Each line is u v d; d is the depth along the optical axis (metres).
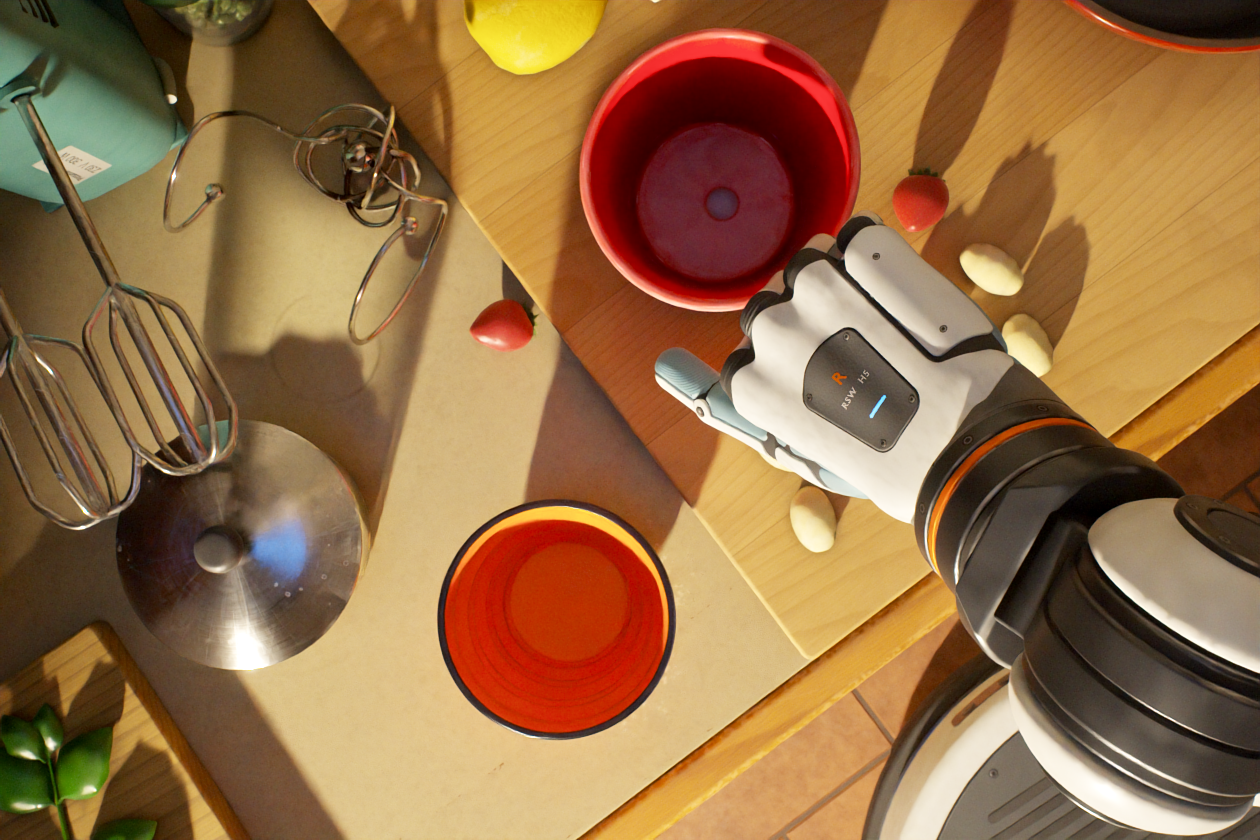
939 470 0.423
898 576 0.664
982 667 1.453
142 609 0.633
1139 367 0.662
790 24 0.670
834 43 0.669
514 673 0.655
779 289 0.508
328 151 0.696
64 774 0.667
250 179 0.697
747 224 0.661
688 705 0.686
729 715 0.685
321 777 0.691
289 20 0.698
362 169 0.669
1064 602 0.369
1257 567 0.346
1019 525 0.396
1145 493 0.399
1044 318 0.664
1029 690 0.380
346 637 0.692
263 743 0.692
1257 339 0.680
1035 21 0.667
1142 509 0.369
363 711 0.691
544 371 0.691
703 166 0.662
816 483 0.497
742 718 0.686
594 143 0.577
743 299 0.573
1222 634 0.339
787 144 0.648
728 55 0.590
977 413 0.443
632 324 0.670
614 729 0.687
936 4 0.668
